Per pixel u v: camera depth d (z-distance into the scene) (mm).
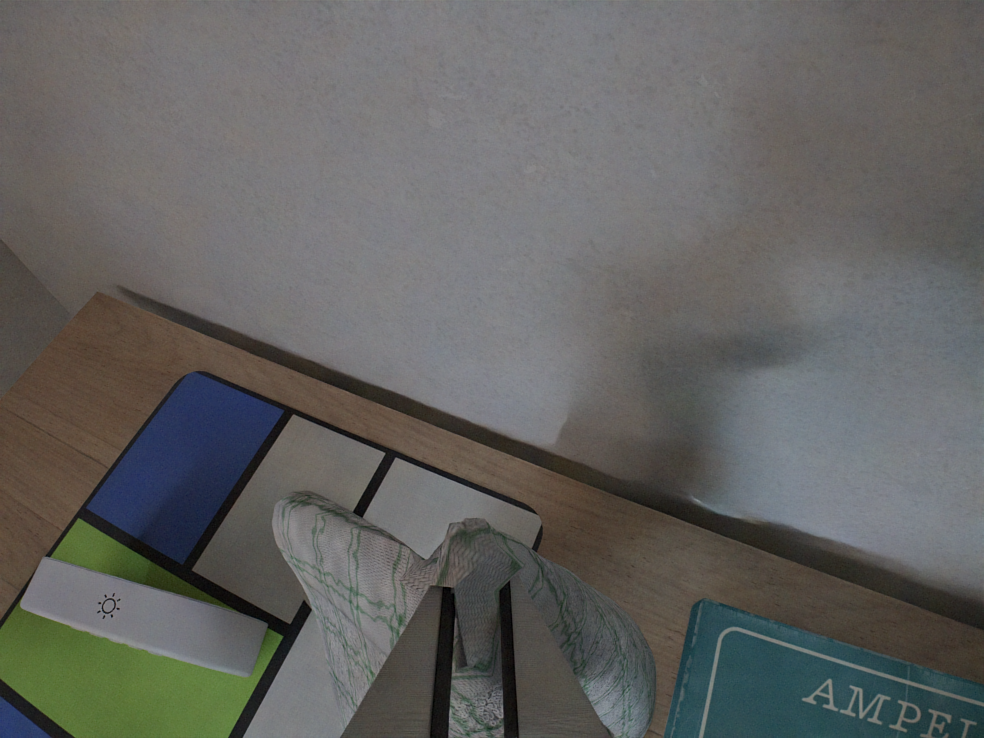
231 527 419
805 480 347
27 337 696
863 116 171
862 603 379
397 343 422
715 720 303
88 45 290
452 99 232
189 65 274
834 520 371
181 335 518
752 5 160
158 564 404
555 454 464
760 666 317
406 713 78
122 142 355
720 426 339
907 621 371
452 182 270
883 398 265
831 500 353
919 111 162
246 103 281
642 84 195
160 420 468
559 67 202
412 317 384
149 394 484
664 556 403
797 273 230
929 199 182
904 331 229
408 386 474
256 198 346
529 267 297
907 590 407
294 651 372
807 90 173
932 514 320
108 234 481
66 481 442
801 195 202
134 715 349
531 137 232
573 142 226
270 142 299
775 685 312
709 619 333
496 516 420
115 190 412
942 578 372
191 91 290
